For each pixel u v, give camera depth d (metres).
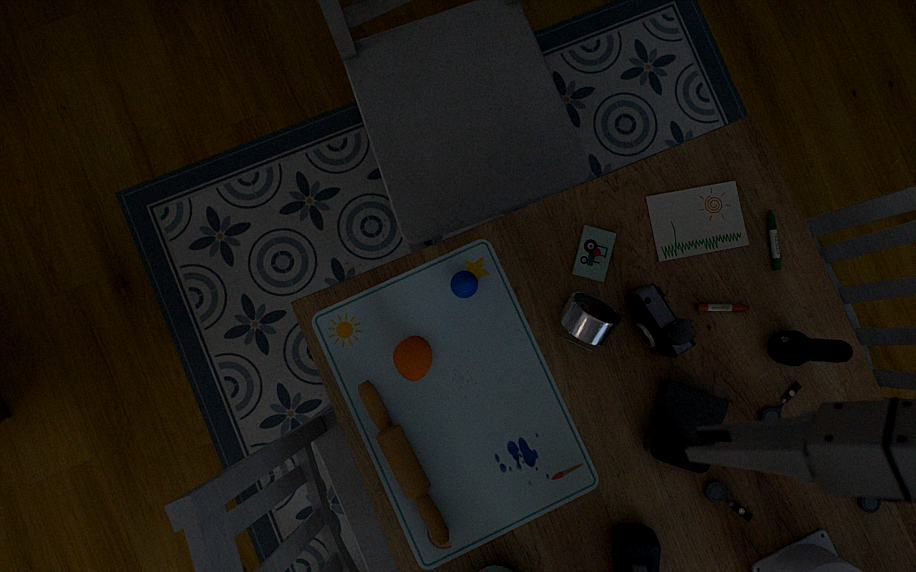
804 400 0.878
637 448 0.861
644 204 0.887
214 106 1.616
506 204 1.174
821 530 0.860
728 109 1.688
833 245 1.047
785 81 1.705
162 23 1.625
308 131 1.623
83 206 1.580
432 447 0.844
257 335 1.578
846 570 0.788
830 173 1.692
